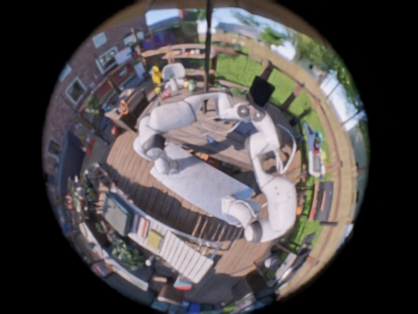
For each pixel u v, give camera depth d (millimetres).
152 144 321
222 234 1165
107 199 771
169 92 1111
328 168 696
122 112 1146
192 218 1256
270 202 242
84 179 697
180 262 590
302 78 4242
